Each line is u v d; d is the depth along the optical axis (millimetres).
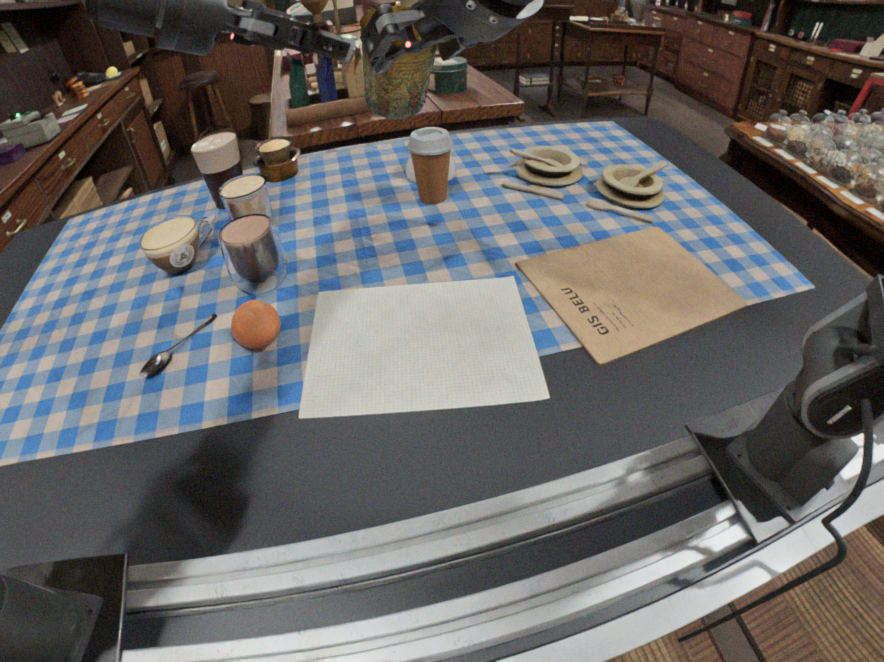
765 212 798
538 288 640
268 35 315
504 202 815
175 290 682
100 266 751
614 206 787
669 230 745
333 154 999
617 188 786
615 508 391
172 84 3082
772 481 368
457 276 671
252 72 3244
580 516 378
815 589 1051
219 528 416
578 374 538
